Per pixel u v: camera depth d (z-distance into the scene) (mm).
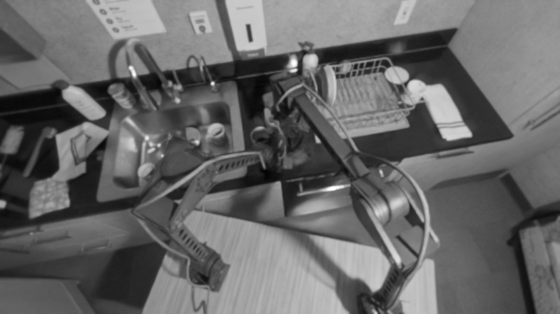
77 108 1141
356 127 1131
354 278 834
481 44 1220
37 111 1260
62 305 1422
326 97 1078
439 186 1862
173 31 1069
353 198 483
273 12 1077
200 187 451
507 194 1916
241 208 1415
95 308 1629
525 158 1631
